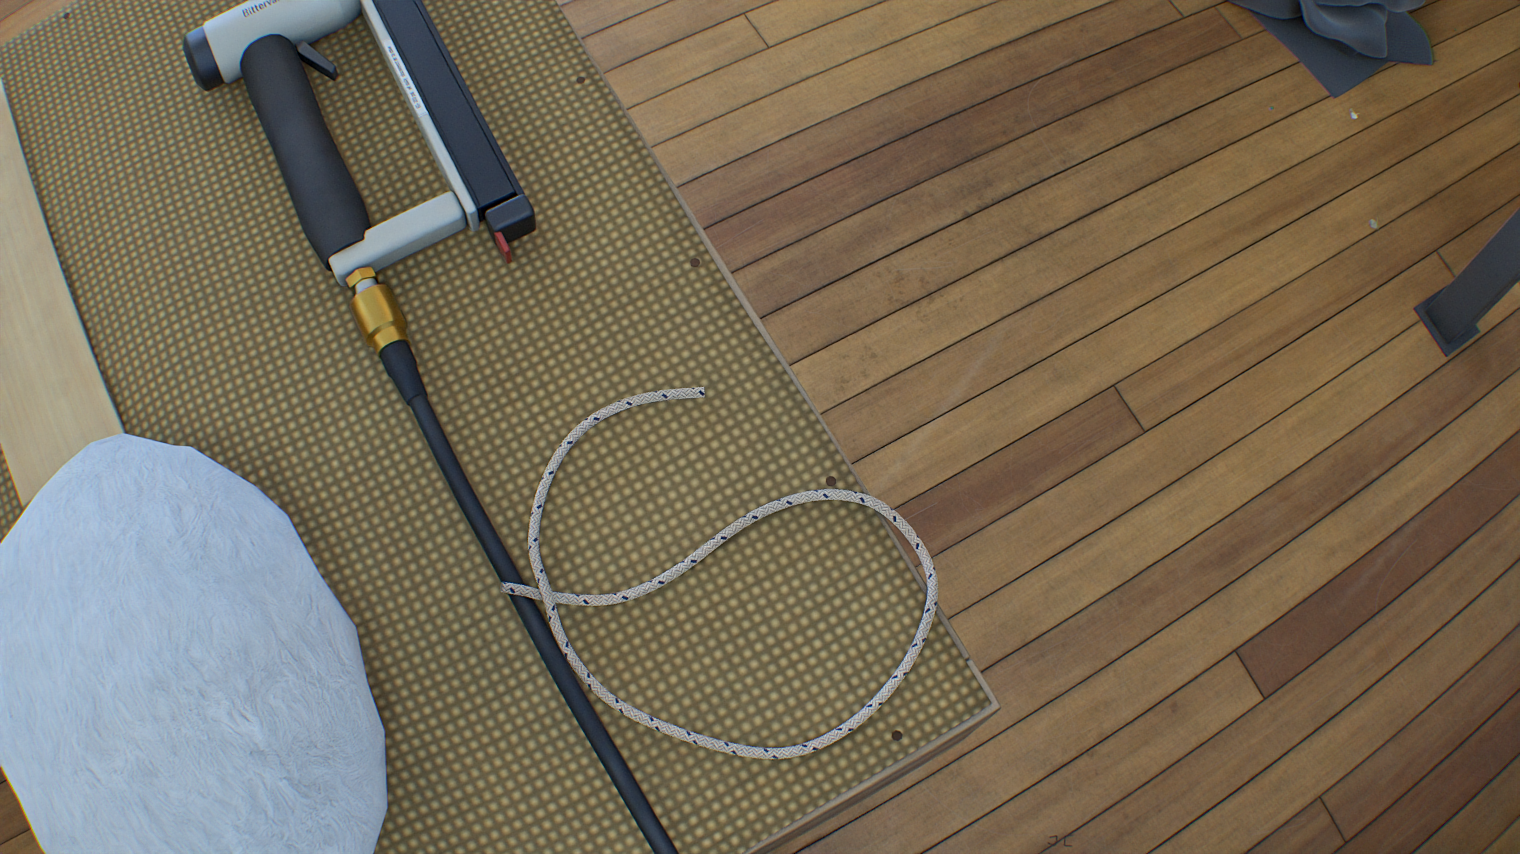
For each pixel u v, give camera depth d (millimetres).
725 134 1430
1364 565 1280
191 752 461
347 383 650
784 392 658
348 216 656
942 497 1291
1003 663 1234
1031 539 1279
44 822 475
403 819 571
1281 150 1462
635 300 673
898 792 1187
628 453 643
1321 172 1455
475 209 666
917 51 1483
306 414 642
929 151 1433
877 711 603
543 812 580
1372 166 1464
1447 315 1351
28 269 665
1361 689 1232
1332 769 1202
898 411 1321
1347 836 1177
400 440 640
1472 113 1511
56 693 473
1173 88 1485
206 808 460
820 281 1369
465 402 649
